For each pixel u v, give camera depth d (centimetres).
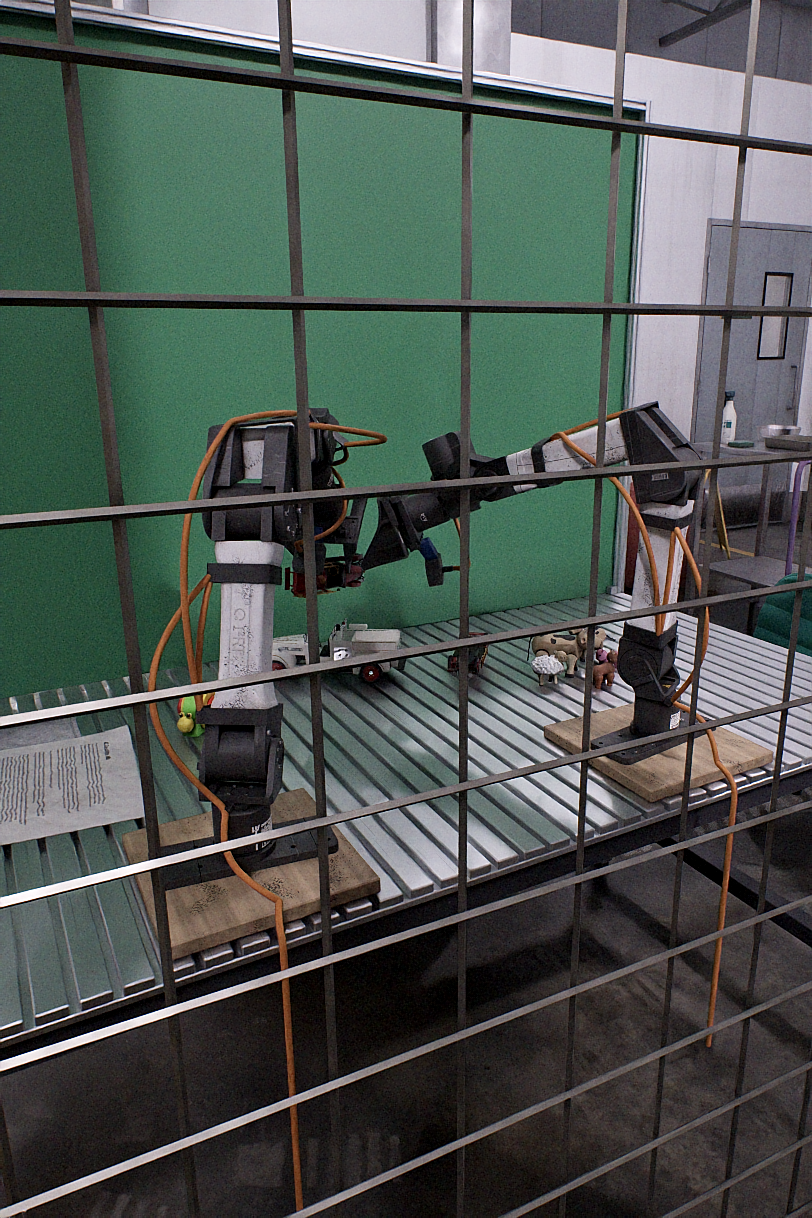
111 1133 144.3
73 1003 75.8
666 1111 147.3
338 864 91.0
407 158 152.1
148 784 27.8
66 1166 138.5
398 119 149.6
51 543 139.3
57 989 75.8
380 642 145.7
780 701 136.8
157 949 80.8
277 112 139.8
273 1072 156.3
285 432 90.4
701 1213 129.8
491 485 30.4
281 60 24.3
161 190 134.4
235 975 82.6
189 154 135.0
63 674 145.3
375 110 147.3
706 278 566.2
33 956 80.1
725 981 177.7
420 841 98.4
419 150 152.8
